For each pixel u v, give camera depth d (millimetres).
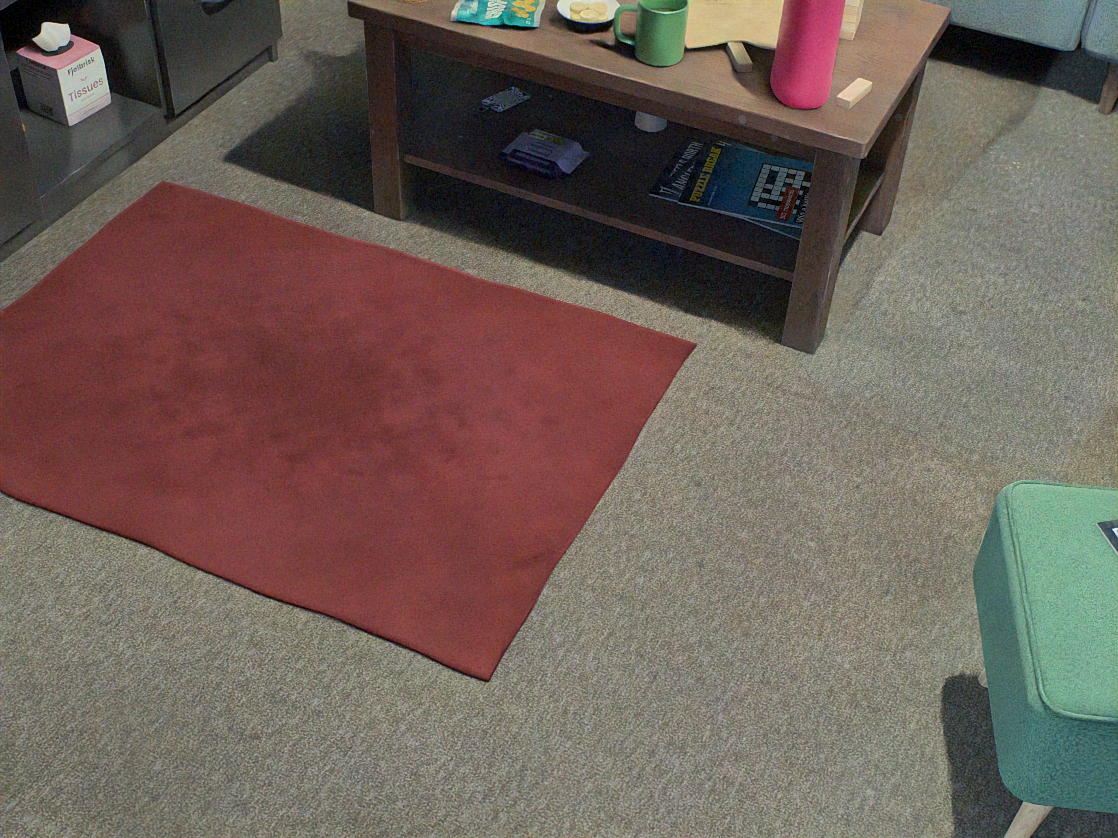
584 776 1878
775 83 2272
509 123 2773
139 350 2453
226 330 2500
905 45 2430
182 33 2831
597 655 2023
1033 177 2959
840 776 1892
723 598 2107
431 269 2648
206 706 1937
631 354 2492
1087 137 3080
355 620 2043
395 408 2370
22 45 2955
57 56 2772
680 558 2161
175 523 2167
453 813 1831
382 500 2217
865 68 2369
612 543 2178
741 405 2416
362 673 1986
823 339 2552
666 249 2731
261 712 1933
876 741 1934
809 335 2495
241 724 1918
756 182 2633
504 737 1918
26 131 2805
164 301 2552
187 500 2202
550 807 1843
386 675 1985
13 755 1871
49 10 2858
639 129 2774
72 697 1940
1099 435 2394
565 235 2752
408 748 1900
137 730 1905
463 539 2164
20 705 1927
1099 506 1771
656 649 2034
